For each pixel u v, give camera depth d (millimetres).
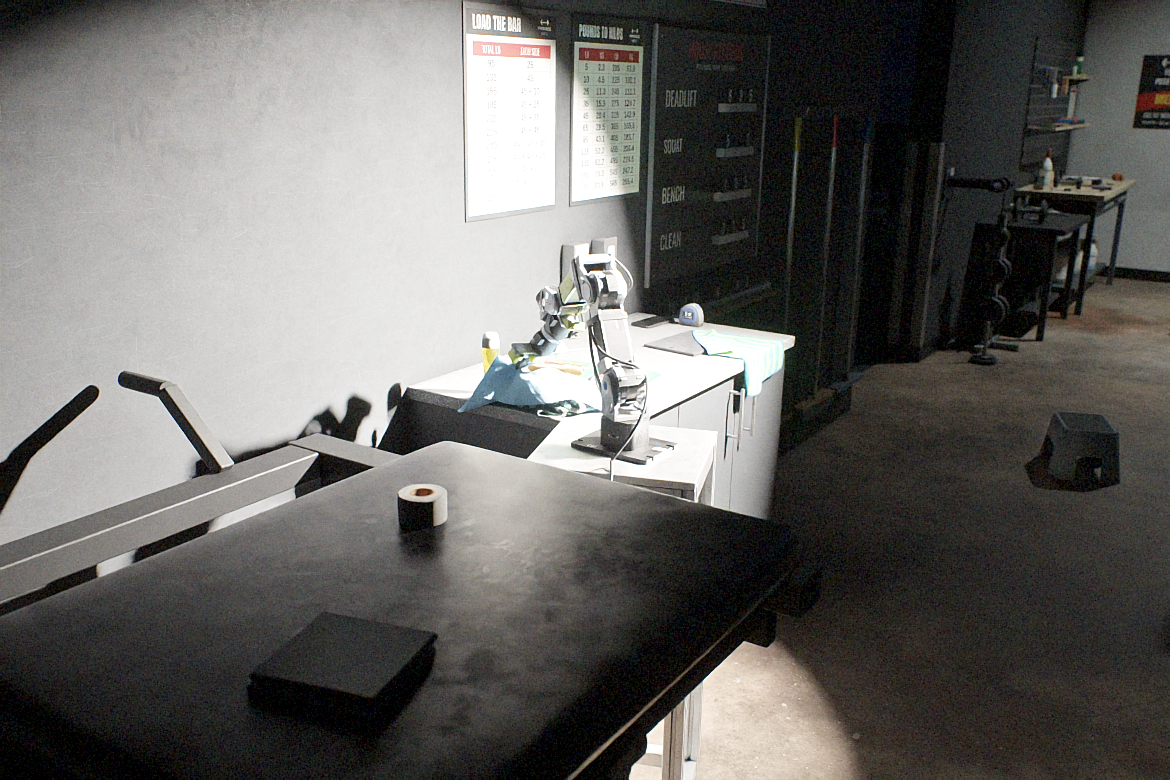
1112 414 5553
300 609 1189
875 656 3157
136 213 1922
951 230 6666
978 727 2815
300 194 2233
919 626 3337
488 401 2470
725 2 3663
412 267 2561
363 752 942
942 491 4455
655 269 3542
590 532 1406
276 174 2172
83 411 1900
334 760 930
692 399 2749
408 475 1601
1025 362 6579
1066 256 8203
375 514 1453
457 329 2743
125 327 1942
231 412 2178
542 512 1468
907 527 4085
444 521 1428
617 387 2069
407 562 1308
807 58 4333
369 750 944
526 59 2787
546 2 2825
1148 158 9257
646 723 1242
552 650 1115
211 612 1180
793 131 4338
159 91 1920
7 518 1815
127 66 1860
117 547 1593
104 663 1076
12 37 1688
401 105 2438
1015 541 3975
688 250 3717
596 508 1486
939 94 6101
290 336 2276
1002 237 6678
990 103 6948
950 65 6043
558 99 2944
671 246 3607
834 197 4856
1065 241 8753
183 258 2021
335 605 1199
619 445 2095
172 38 1923
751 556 1349
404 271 2540
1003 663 3130
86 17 1783
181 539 2126
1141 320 7838
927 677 3049
